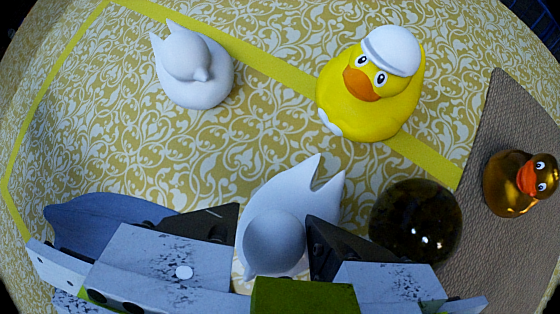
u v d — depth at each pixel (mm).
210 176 218
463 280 179
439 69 226
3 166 243
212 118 229
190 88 191
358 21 242
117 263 68
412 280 89
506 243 181
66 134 240
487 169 183
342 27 242
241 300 68
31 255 65
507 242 181
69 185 227
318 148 217
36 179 232
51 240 215
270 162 217
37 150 240
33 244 66
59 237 210
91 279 58
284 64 236
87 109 244
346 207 205
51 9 304
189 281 71
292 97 228
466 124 212
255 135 223
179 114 233
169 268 73
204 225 106
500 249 180
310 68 234
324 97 198
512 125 204
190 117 231
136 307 59
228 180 217
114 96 244
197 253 82
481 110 214
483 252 182
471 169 199
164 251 78
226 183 216
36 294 200
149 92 241
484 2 244
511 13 239
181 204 215
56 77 261
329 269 107
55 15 296
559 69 217
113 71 251
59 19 291
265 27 247
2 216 227
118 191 221
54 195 226
